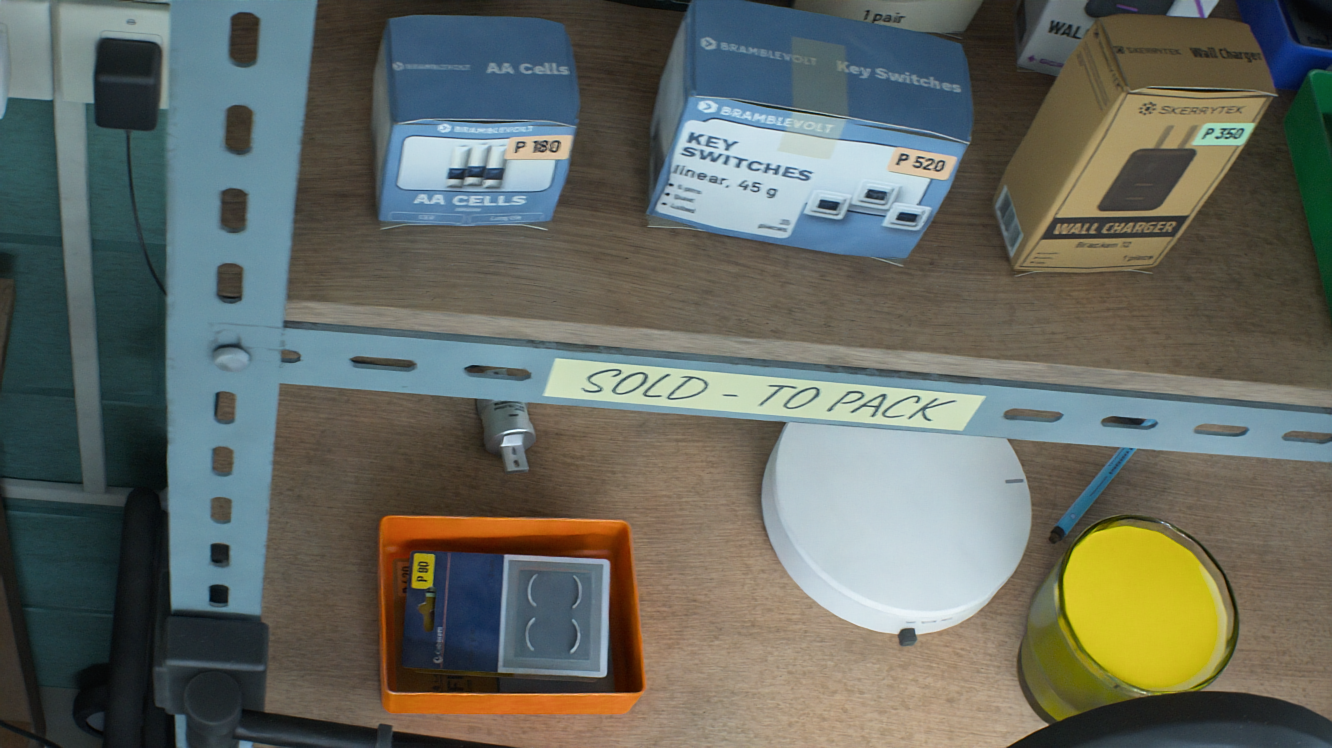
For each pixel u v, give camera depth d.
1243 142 0.625
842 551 1.094
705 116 0.604
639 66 0.687
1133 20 0.605
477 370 1.151
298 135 0.532
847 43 0.619
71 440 1.499
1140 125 0.606
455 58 0.599
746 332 0.637
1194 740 0.784
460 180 0.612
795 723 1.076
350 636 1.046
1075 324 0.669
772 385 0.656
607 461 1.138
